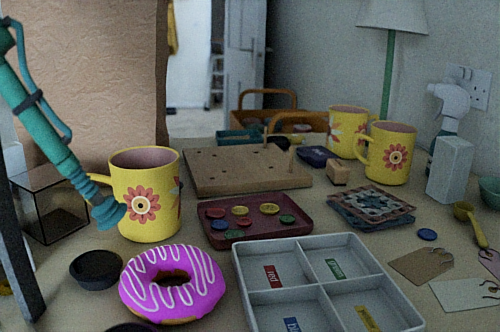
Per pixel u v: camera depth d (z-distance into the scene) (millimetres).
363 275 381
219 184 558
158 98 627
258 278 376
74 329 288
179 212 452
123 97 521
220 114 4815
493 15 589
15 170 452
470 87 683
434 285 362
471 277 372
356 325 310
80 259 362
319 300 340
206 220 485
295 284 368
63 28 467
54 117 241
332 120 732
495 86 620
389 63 770
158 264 352
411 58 885
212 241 429
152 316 291
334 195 547
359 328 306
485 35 622
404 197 579
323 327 309
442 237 459
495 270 378
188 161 646
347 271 389
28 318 282
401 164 603
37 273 355
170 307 292
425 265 398
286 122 1519
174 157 453
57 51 476
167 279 371
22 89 221
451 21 714
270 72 2110
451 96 600
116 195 416
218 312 329
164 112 684
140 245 428
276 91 1463
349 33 1188
